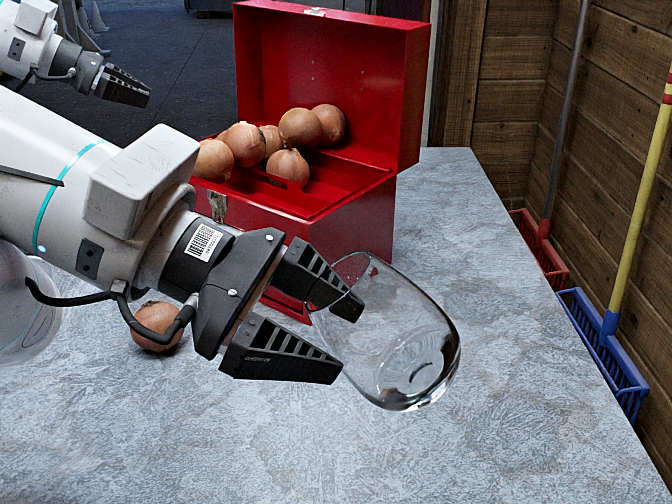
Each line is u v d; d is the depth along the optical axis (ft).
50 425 2.616
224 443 2.540
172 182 1.469
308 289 1.648
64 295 3.423
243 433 2.587
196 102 14.898
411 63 3.211
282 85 4.016
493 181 7.277
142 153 1.430
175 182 1.493
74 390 2.794
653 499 2.328
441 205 4.399
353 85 3.689
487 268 3.695
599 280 5.587
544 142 6.783
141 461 2.459
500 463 2.465
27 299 1.618
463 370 2.928
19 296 1.559
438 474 2.417
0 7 2.885
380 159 3.639
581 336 5.094
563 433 2.601
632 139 4.995
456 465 2.455
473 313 3.312
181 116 14.026
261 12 3.897
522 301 3.410
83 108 14.449
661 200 4.604
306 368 1.427
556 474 2.422
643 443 4.917
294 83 3.950
